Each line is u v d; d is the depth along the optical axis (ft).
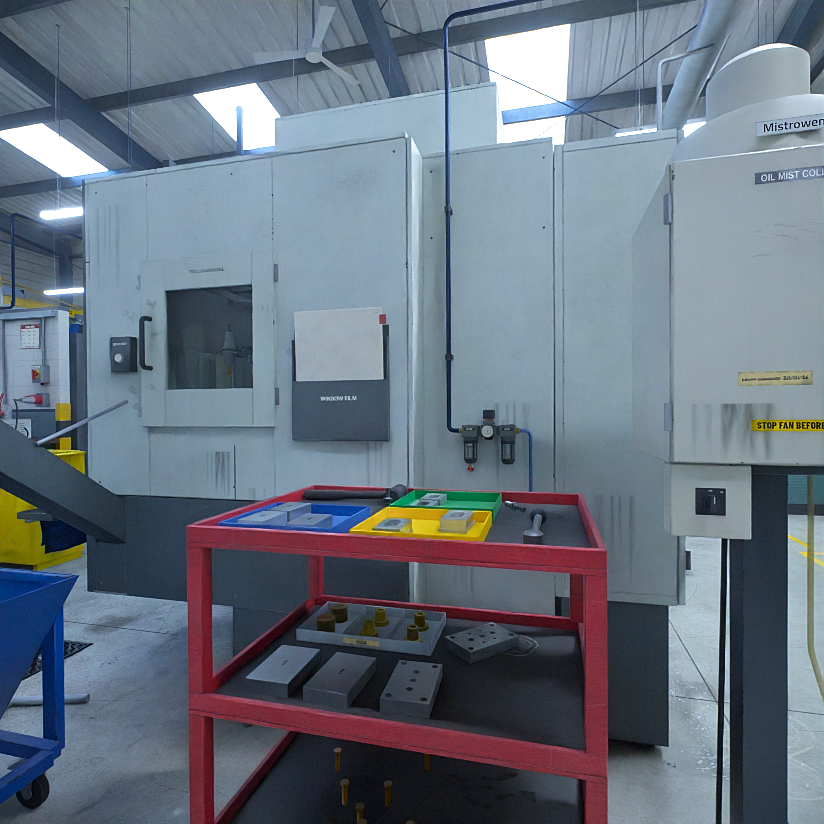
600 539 2.959
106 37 21.161
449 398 5.687
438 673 3.640
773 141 3.009
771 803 3.383
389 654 4.127
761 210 2.856
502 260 5.661
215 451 6.045
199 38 21.089
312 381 5.634
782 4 18.916
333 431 5.578
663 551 5.280
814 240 2.793
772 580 3.368
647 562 5.320
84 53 22.134
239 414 5.873
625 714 5.452
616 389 5.378
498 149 5.659
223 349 7.168
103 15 20.133
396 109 8.156
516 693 3.548
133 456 6.342
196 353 7.326
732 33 20.192
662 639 5.352
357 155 5.556
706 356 2.933
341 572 5.658
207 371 7.563
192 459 6.127
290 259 5.772
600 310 5.409
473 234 5.739
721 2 4.875
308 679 3.751
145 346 6.189
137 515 6.336
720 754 3.657
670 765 5.269
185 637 8.328
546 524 3.791
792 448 2.830
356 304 5.578
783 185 2.827
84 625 8.821
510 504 4.294
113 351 6.261
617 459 5.383
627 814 4.636
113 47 21.657
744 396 2.887
